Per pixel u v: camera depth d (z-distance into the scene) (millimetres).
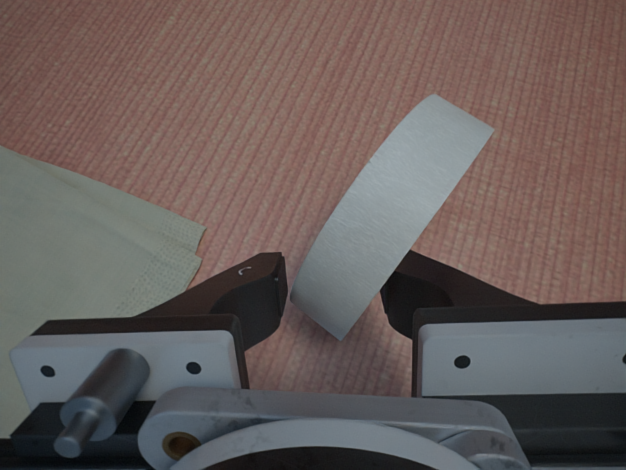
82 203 208
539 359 70
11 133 230
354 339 191
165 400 58
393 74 245
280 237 209
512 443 52
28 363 76
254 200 216
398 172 112
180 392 58
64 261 200
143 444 57
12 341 187
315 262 121
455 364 71
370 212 112
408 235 109
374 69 246
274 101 238
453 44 253
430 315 76
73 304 193
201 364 74
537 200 216
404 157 113
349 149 227
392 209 110
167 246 200
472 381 72
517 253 206
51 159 224
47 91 240
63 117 234
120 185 219
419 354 74
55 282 196
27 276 197
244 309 121
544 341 68
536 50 251
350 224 113
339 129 231
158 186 219
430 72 245
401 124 117
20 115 234
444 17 260
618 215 213
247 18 260
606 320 70
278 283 131
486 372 71
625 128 232
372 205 111
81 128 231
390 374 186
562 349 69
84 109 236
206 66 247
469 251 206
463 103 237
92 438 64
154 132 231
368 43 253
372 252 112
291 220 212
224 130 231
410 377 185
